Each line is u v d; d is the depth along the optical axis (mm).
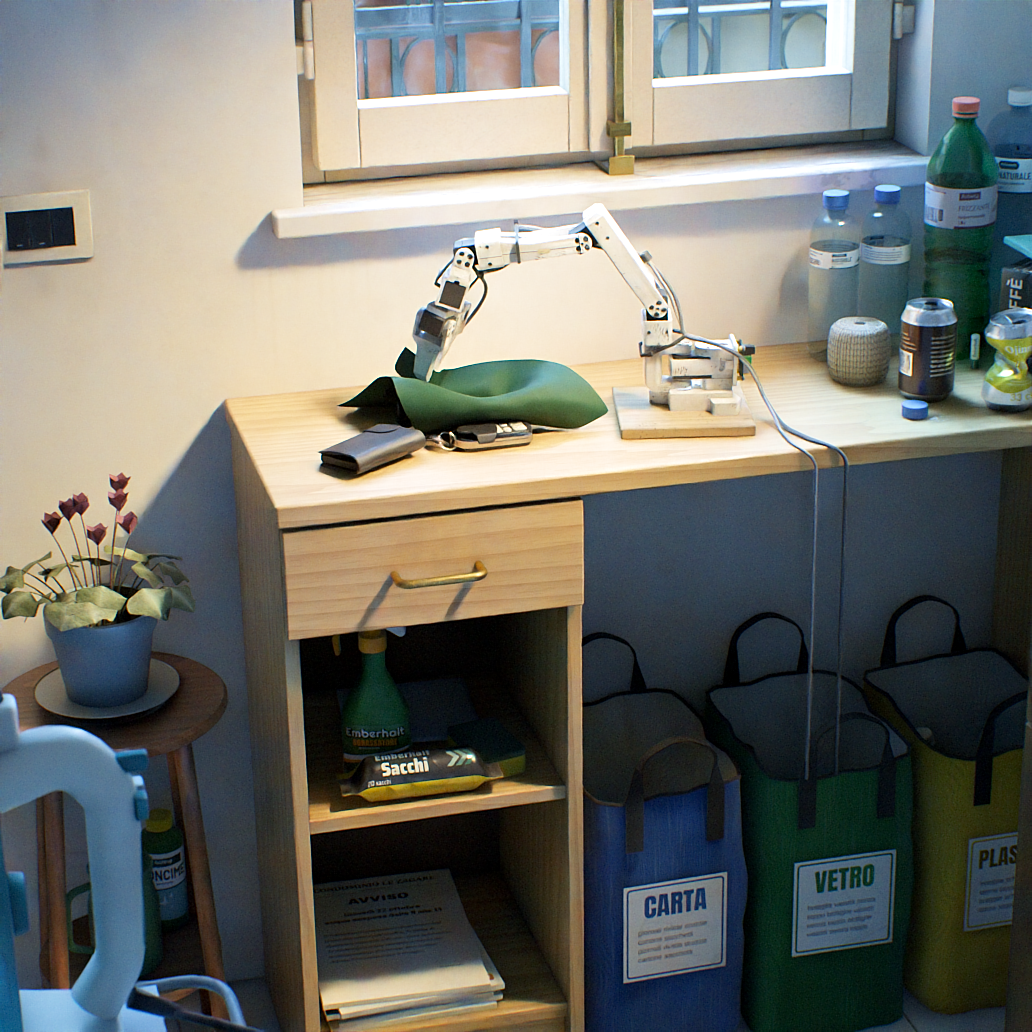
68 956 2873
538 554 2709
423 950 3014
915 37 3066
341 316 2950
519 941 3102
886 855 3012
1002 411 2853
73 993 1535
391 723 2848
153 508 2977
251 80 2820
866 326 2934
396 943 3031
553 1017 2989
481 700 3073
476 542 2685
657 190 2959
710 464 2722
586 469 2697
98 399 2910
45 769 1455
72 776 1462
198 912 2894
